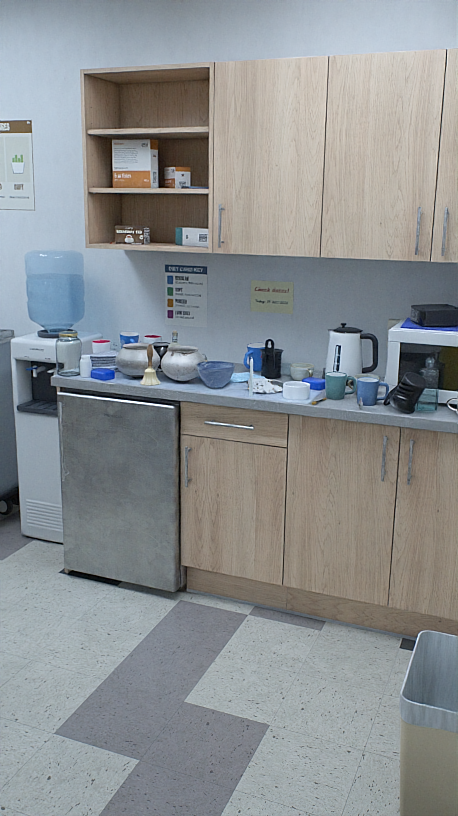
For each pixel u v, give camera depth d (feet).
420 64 8.703
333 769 7.423
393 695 8.563
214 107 9.712
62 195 12.024
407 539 9.171
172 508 10.169
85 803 6.954
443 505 8.910
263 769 7.408
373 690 8.646
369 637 9.709
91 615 10.123
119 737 7.820
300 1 10.038
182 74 10.221
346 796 7.085
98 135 10.669
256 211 9.815
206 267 11.379
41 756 7.535
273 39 10.277
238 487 9.873
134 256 11.795
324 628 9.900
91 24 11.196
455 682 7.288
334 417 9.027
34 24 11.537
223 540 10.139
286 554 9.833
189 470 10.090
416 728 6.294
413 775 6.437
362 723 8.090
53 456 11.777
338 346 10.110
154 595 10.665
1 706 8.271
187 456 9.899
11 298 12.835
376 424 8.991
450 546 8.991
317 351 11.041
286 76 9.290
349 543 9.467
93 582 11.003
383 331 10.617
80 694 8.494
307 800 7.030
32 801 6.967
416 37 9.617
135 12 10.907
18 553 11.873
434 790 6.401
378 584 9.447
